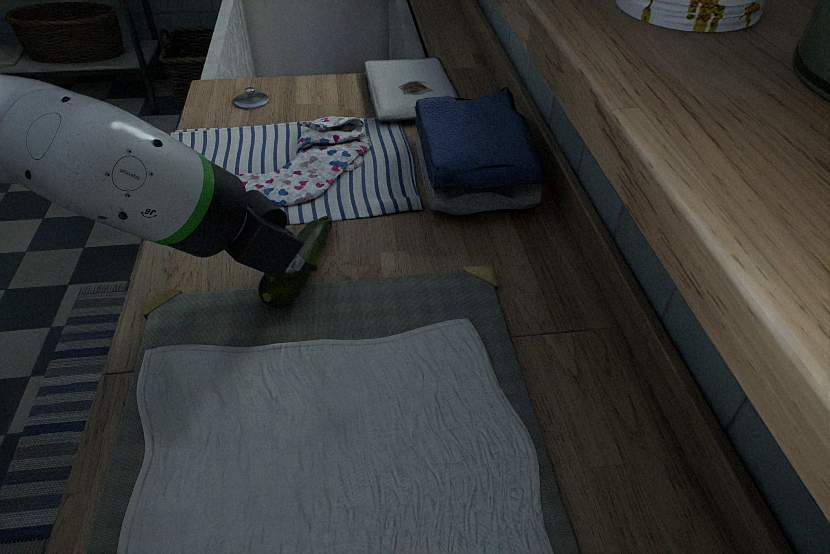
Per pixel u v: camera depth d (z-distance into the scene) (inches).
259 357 28.44
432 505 23.25
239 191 25.34
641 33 11.37
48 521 59.05
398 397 26.87
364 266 33.61
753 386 6.39
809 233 7.06
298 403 26.60
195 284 32.44
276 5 70.07
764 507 21.19
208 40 124.33
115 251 88.40
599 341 29.76
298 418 26.02
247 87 46.97
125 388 27.48
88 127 19.66
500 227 36.26
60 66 113.07
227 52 58.93
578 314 31.08
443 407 26.46
